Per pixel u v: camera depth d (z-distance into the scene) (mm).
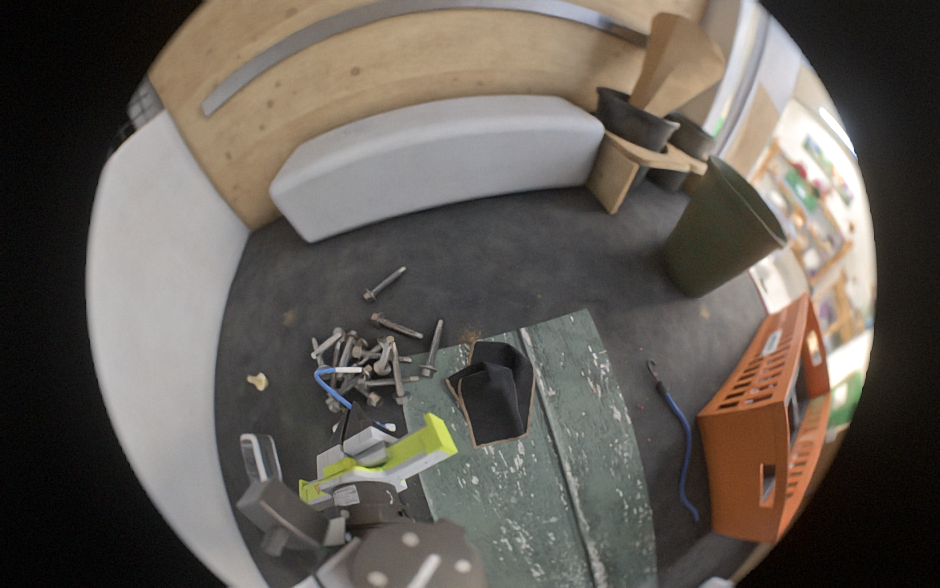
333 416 274
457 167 401
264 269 427
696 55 152
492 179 448
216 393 244
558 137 382
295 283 402
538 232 452
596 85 440
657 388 283
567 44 328
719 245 242
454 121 334
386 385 289
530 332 346
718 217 226
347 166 324
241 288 399
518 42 326
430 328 354
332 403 266
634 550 122
